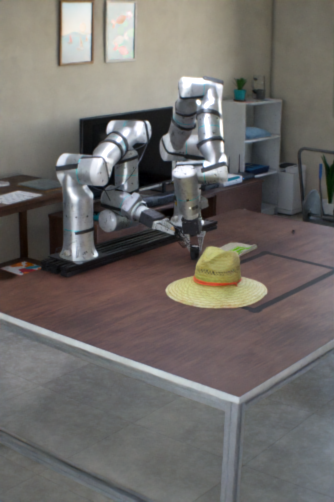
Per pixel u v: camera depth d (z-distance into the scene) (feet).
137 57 20.011
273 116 24.021
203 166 11.337
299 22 23.927
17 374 13.847
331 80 23.774
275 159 24.340
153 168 19.812
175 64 21.231
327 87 23.915
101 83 19.212
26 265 17.452
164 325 9.414
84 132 17.695
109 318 9.597
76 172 10.873
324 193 24.864
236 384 7.960
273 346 8.863
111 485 9.359
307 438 11.870
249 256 12.032
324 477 10.825
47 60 17.703
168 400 13.045
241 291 10.241
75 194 10.996
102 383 13.598
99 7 18.588
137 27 19.770
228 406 7.844
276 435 11.967
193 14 21.382
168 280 10.941
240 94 22.747
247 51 23.726
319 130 24.446
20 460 11.166
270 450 11.546
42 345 15.065
